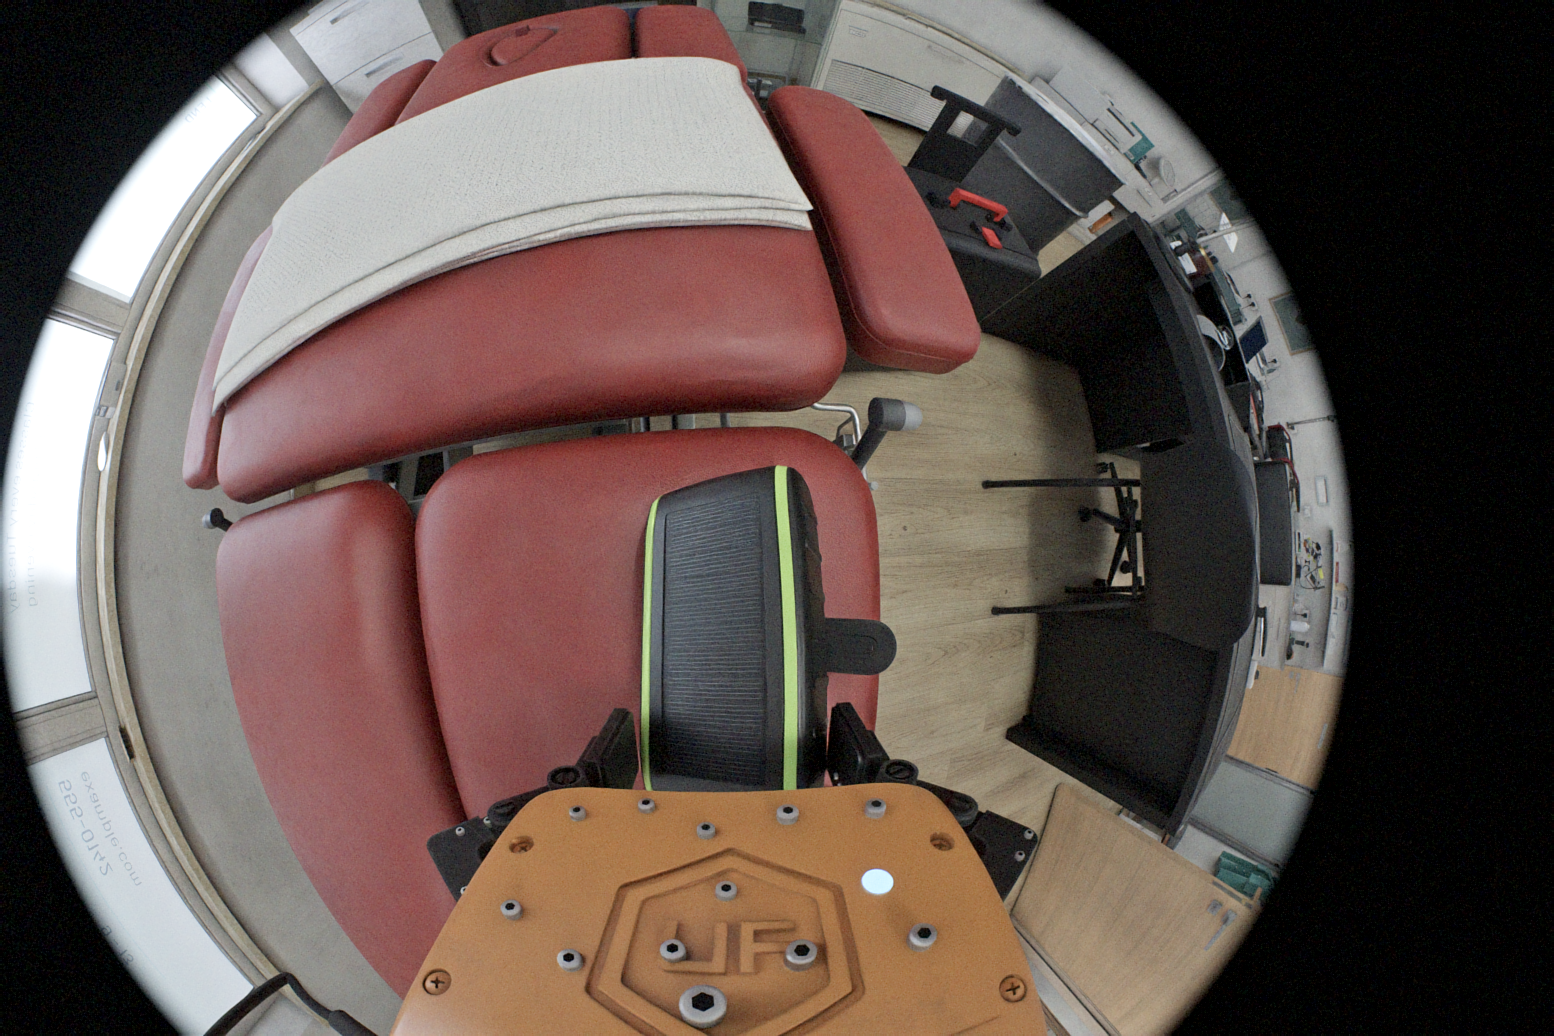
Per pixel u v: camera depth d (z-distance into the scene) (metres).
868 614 0.236
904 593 0.879
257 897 0.315
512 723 0.228
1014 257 0.326
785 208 0.202
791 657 0.124
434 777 0.258
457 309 0.216
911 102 0.577
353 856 0.233
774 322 0.220
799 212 0.209
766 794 0.074
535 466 0.231
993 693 0.896
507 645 0.226
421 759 0.251
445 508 0.226
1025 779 0.915
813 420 0.860
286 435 0.220
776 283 0.218
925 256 0.214
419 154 0.182
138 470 0.221
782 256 0.217
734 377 0.234
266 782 0.233
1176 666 0.342
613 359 0.224
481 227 0.194
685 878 0.052
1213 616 0.203
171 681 0.309
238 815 0.390
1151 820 0.264
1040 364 0.851
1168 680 0.361
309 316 0.194
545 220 0.195
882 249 0.214
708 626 0.144
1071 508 0.873
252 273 0.203
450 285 0.214
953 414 0.860
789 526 0.135
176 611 0.353
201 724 0.371
